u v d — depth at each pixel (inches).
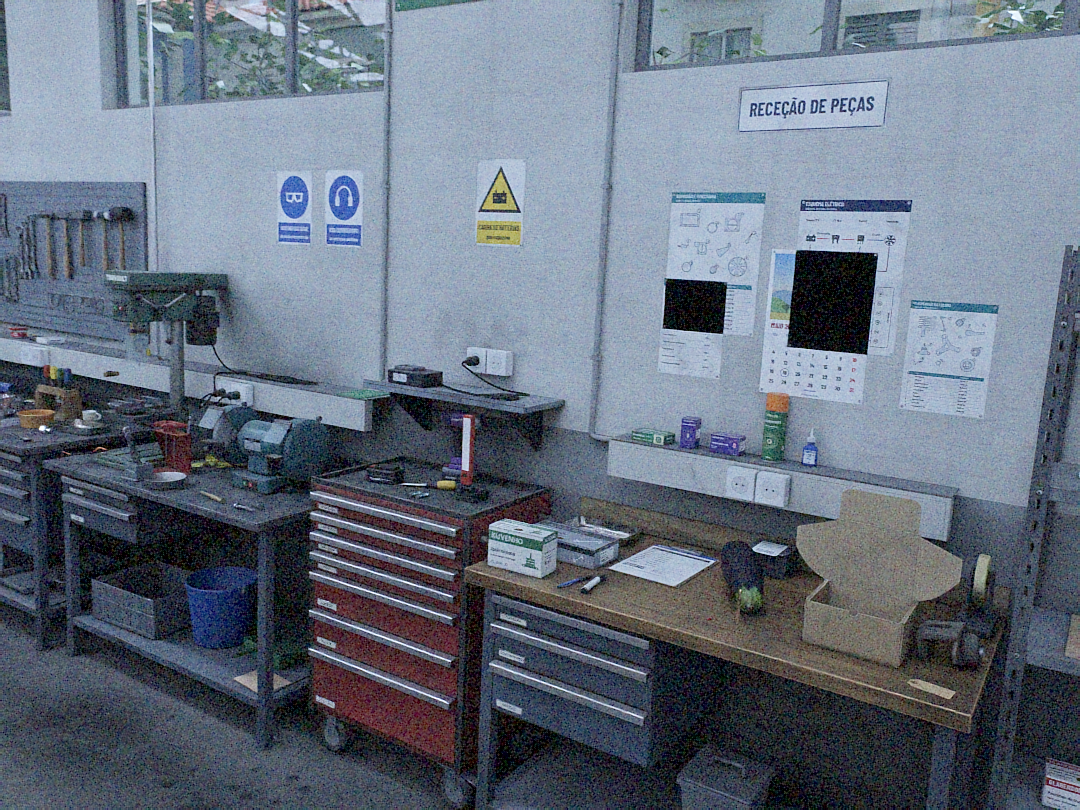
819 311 99.62
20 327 183.81
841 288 98.06
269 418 152.00
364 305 137.19
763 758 109.27
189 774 118.44
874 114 94.32
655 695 90.75
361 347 138.51
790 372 102.14
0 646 152.38
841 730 103.59
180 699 137.42
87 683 141.11
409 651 110.90
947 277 92.25
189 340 150.20
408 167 129.47
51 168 178.99
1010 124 87.79
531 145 117.72
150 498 129.14
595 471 117.83
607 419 115.97
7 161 187.37
